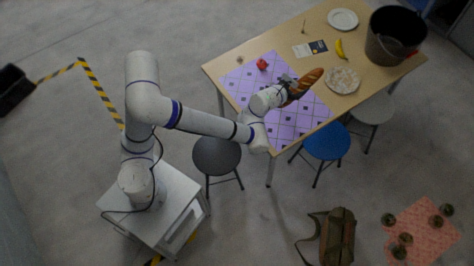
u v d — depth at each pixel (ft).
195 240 7.809
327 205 8.167
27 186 8.382
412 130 9.064
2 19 10.891
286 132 6.261
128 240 7.812
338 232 6.917
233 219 8.019
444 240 7.761
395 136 8.985
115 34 10.562
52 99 9.510
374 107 7.657
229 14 10.930
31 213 8.082
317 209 8.124
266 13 10.947
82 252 7.692
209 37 10.506
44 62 10.092
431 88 9.660
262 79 6.789
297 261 7.606
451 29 10.041
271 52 7.092
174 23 10.761
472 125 9.130
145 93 3.878
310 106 6.509
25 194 8.290
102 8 11.061
